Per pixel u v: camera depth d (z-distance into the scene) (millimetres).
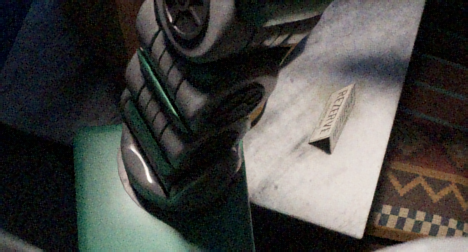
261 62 369
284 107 786
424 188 992
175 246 626
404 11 830
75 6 717
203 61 339
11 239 159
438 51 1163
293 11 312
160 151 491
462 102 1135
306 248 1234
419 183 993
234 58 362
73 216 1496
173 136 444
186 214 632
